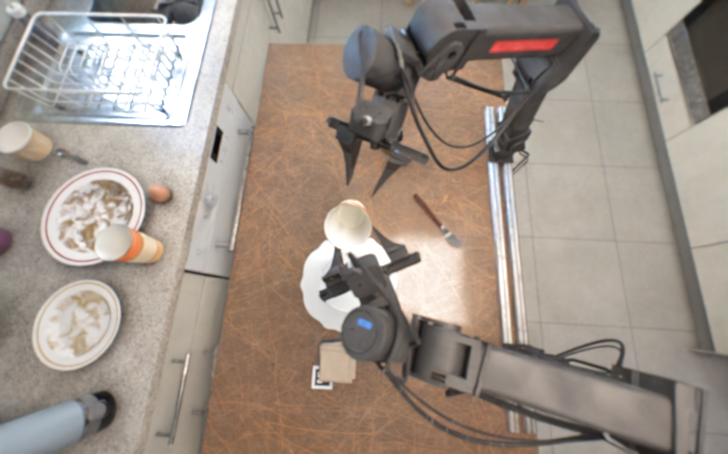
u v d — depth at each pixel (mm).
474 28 343
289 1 1474
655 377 318
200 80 828
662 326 1469
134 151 773
